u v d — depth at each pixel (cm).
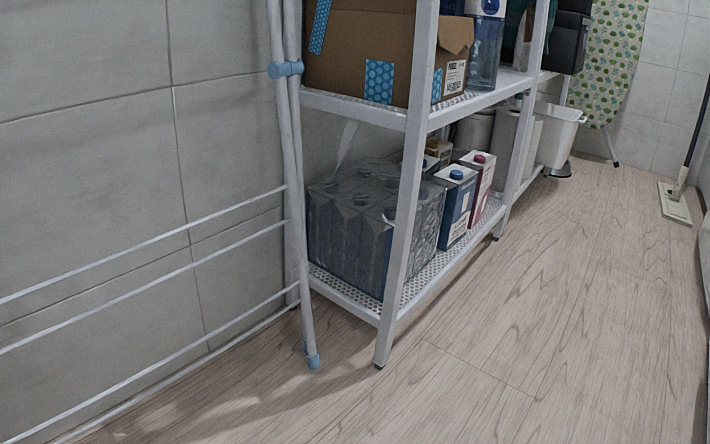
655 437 46.4
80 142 43.2
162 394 59.8
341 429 55.6
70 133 42.0
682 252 95.4
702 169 131.7
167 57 48.6
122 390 56.7
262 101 62.6
